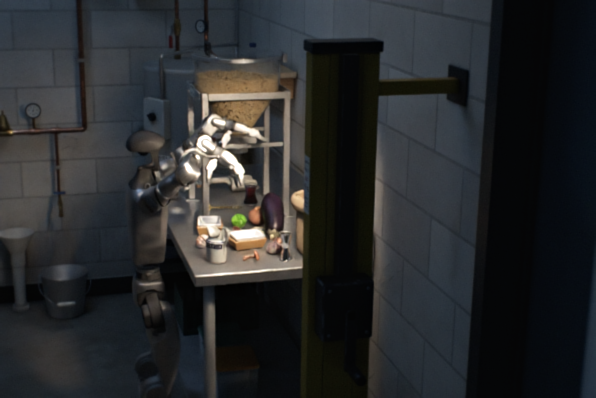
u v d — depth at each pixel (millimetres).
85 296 5506
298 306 4468
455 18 2681
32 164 5234
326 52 2517
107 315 5243
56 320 5167
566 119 2386
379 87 2604
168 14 5223
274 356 4303
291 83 4300
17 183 5239
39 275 5180
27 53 5077
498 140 2482
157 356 3558
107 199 5398
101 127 5284
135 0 5156
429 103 2888
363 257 2714
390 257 3280
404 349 3205
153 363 3801
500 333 2639
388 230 3283
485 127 2526
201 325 4221
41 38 5076
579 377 2398
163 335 3541
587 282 2338
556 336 2493
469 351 2701
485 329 2623
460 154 2702
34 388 4407
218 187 4376
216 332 4151
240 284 5680
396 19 3100
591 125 2282
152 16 5203
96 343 4890
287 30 4368
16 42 5047
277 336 4514
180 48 5288
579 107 2327
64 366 4630
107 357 4734
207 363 3388
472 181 2639
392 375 3329
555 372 2509
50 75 5138
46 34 5078
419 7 2917
